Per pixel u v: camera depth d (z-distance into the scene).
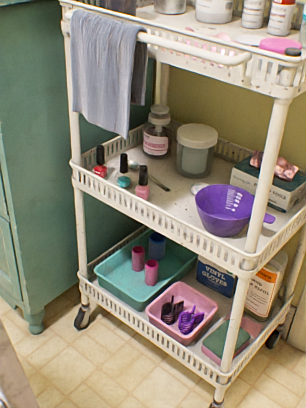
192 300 1.108
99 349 1.163
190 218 0.881
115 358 1.143
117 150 1.118
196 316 1.042
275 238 0.769
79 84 0.748
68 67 0.825
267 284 1.013
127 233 1.305
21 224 0.966
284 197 0.889
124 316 1.079
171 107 1.139
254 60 0.583
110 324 1.229
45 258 1.071
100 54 0.680
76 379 1.092
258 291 1.039
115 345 1.175
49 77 0.870
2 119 0.825
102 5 0.791
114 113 0.719
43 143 0.924
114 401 1.050
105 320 1.239
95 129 1.027
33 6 0.783
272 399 1.070
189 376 1.111
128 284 1.159
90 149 1.041
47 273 1.098
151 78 1.109
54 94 0.895
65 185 1.024
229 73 0.614
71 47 0.717
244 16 0.826
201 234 0.779
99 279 1.133
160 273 1.196
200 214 0.822
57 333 1.198
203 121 1.094
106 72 0.687
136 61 0.679
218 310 1.106
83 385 1.080
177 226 0.811
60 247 1.097
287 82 0.574
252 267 0.757
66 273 1.157
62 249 1.106
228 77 0.618
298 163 0.979
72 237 1.118
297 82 0.620
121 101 0.701
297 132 0.950
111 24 0.652
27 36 0.797
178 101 1.117
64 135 0.960
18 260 1.020
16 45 0.787
